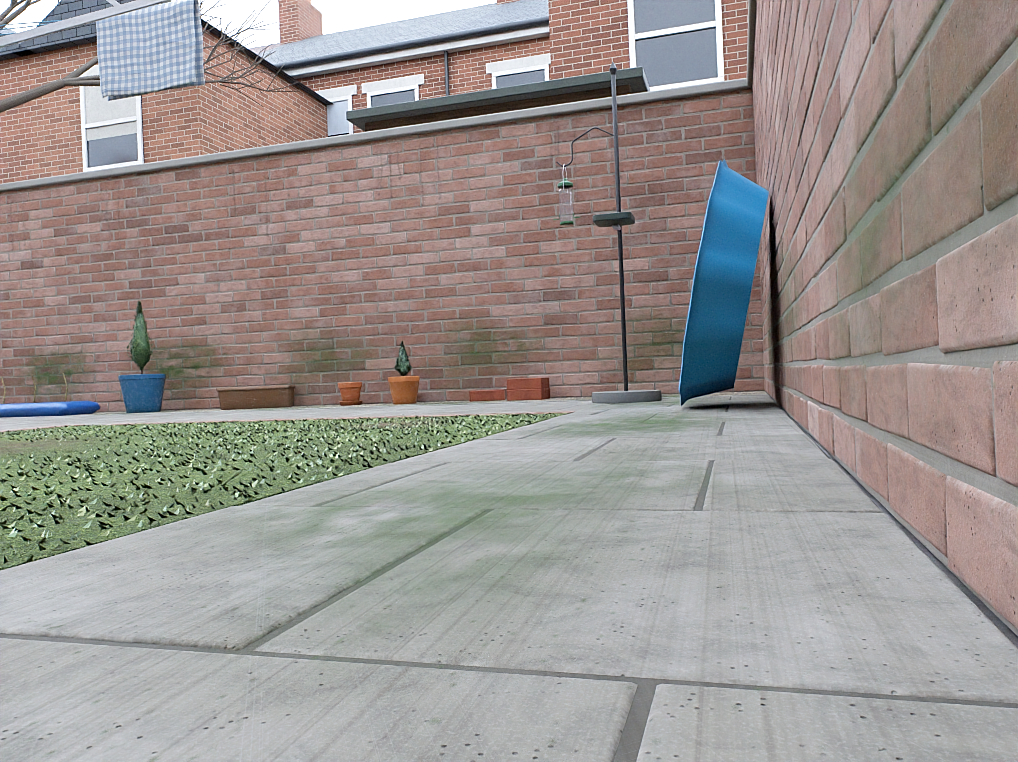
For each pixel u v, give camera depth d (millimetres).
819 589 511
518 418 2670
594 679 381
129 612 520
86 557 700
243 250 5437
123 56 2925
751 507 813
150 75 2892
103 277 5781
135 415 4759
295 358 5332
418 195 5058
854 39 846
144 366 5687
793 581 532
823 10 1103
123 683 397
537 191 4829
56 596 569
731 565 582
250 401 5155
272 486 1139
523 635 445
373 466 1351
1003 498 424
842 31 933
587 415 2682
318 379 5283
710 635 432
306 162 5283
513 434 1963
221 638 459
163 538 774
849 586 515
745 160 4476
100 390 5805
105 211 5771
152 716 355
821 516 752
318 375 5283
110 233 5759
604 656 407
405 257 5087
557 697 357
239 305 5452
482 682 378
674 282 4599
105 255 5773
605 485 1019
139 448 2000
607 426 2118
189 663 421
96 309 5805
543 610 490
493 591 538
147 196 5662
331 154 5231
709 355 2670
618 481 1050
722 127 4512
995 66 410
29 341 5989
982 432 450
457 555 651
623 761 300
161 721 349
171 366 5616
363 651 430
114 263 5750
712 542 660
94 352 5818
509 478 1126
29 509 1009
